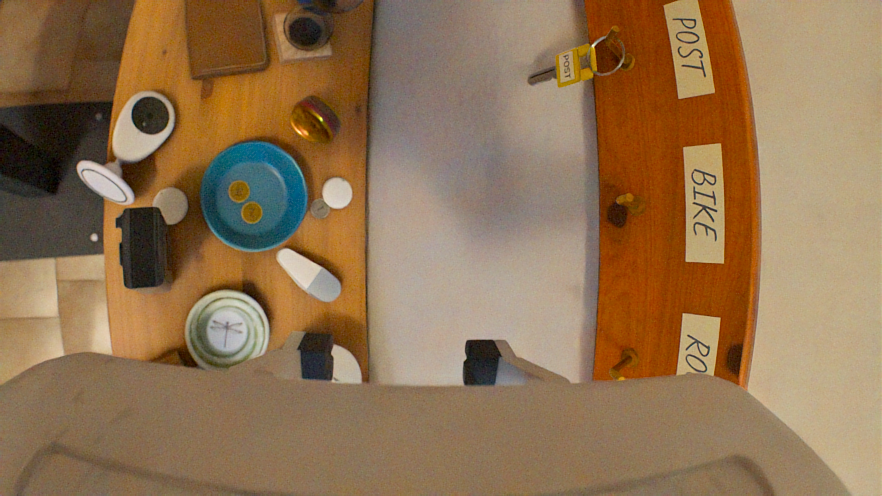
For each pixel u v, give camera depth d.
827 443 0.128
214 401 0.072
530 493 0.058
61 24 0.688
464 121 0.362
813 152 0.137
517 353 0.317
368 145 0.534
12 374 0.680
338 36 0.461
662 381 0.096
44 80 0.692
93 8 0.741
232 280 0.409
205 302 0.376
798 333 0.148
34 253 0.724
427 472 0.062
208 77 0.369
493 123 0.330
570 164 0.268
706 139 0.172
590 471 0.063
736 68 0.152
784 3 0.132
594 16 0.218
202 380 0.079
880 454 0.102
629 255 0.216
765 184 0.161
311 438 0.067
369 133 0.531
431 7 0.400
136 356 0.344
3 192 0.649
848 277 0.126
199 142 0.376
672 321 0.194
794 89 0.139
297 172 0.422
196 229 0.382
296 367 0.118
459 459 0.066
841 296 0.129
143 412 0.063
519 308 0.315
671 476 0.063
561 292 0.280
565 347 0.277
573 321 0.271
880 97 0.101
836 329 0.131
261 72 0.409
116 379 0.071
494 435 0.074
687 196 0.184
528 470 0.064
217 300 0.389
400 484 0.059
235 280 0.411
